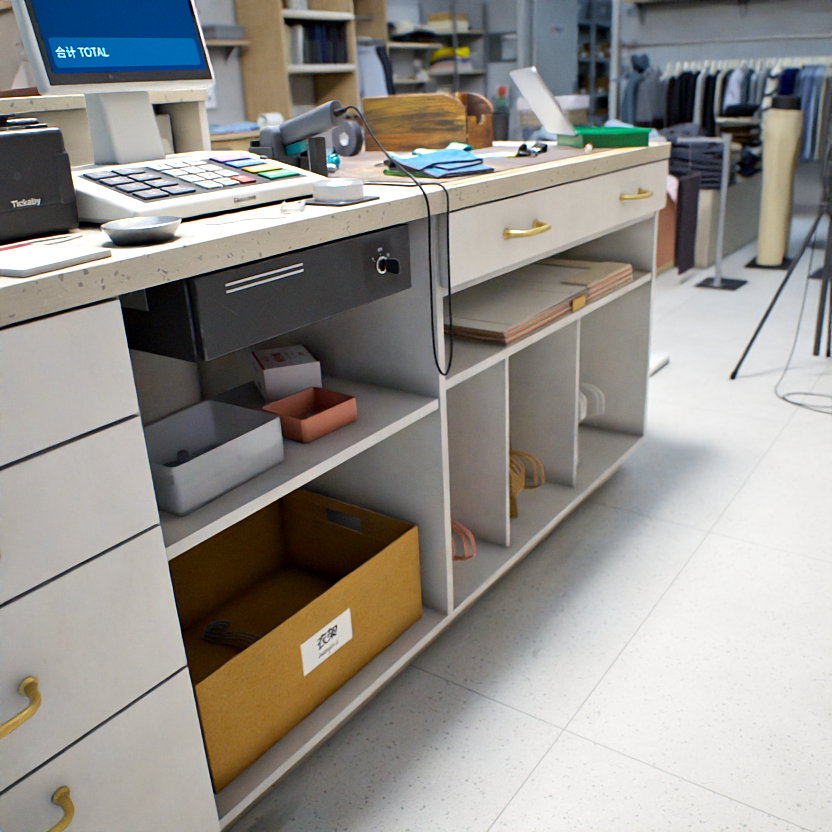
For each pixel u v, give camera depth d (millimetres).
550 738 1401
